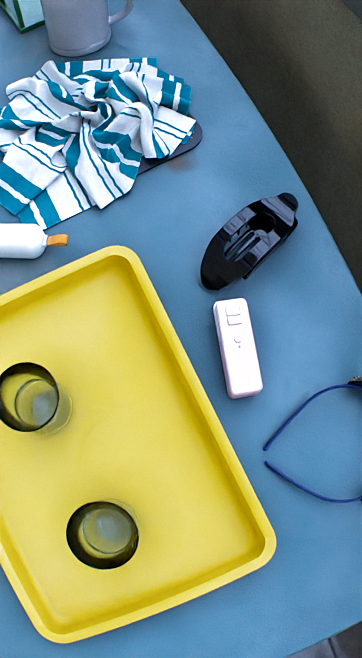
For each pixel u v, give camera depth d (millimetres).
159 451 490
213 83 624
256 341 525
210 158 587
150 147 562
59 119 598
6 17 676
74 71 622
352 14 509
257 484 484
